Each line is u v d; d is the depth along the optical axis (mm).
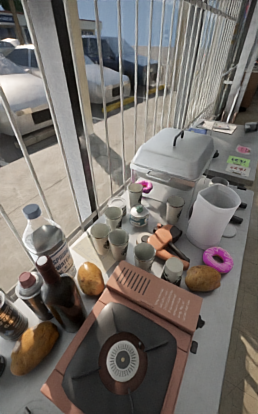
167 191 946
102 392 391
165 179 803
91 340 456
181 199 799
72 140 742
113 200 867
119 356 427
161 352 440
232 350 1193
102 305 520
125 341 451
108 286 546
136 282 548
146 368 447
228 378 1094
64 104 659
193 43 1499
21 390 440
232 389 1060
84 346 447
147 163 796
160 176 794
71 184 736
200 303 506
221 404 1016
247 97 4974
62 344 507
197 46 1499
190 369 471
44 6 502
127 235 656
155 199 899
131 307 516
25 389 442
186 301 509
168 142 845
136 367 415
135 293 524
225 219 631
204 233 692
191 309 494
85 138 759
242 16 2846
